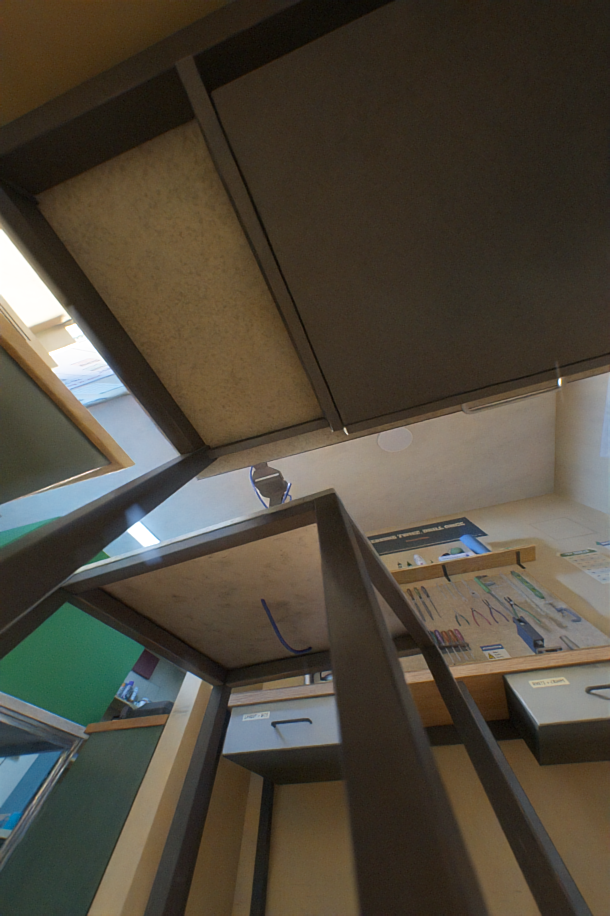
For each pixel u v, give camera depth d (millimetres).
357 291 270
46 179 276
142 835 697
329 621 140
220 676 489
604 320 283
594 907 667
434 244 251
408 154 222
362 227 245
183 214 297
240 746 831
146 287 331
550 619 1317
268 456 452
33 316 590
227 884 827
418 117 212
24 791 2036
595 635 1200
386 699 99
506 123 213
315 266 260
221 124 215
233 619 428
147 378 355
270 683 1425
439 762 977
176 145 270
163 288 332
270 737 832
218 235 306
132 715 1032
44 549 157
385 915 61
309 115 211
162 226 302
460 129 215
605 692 715
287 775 935
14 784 2094
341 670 115
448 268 260
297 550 348
